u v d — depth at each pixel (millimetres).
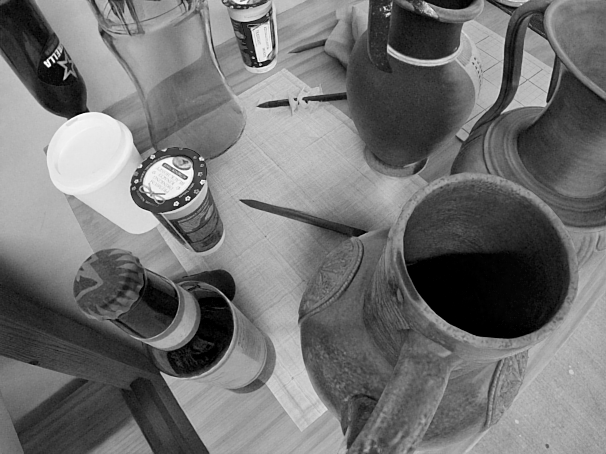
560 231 140
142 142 504
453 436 207
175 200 317
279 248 412
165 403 1142
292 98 507
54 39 361
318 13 618
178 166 334
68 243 677
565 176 249
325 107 506
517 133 287
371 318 192
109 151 341
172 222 338
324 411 332
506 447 1013
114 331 978
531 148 264
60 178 326
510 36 252
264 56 527
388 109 324
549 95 253
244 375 281
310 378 244
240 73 556
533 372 333
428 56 298
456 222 184
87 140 352
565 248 137
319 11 621
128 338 1049
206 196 345
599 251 265
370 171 451
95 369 821
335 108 505
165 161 338
